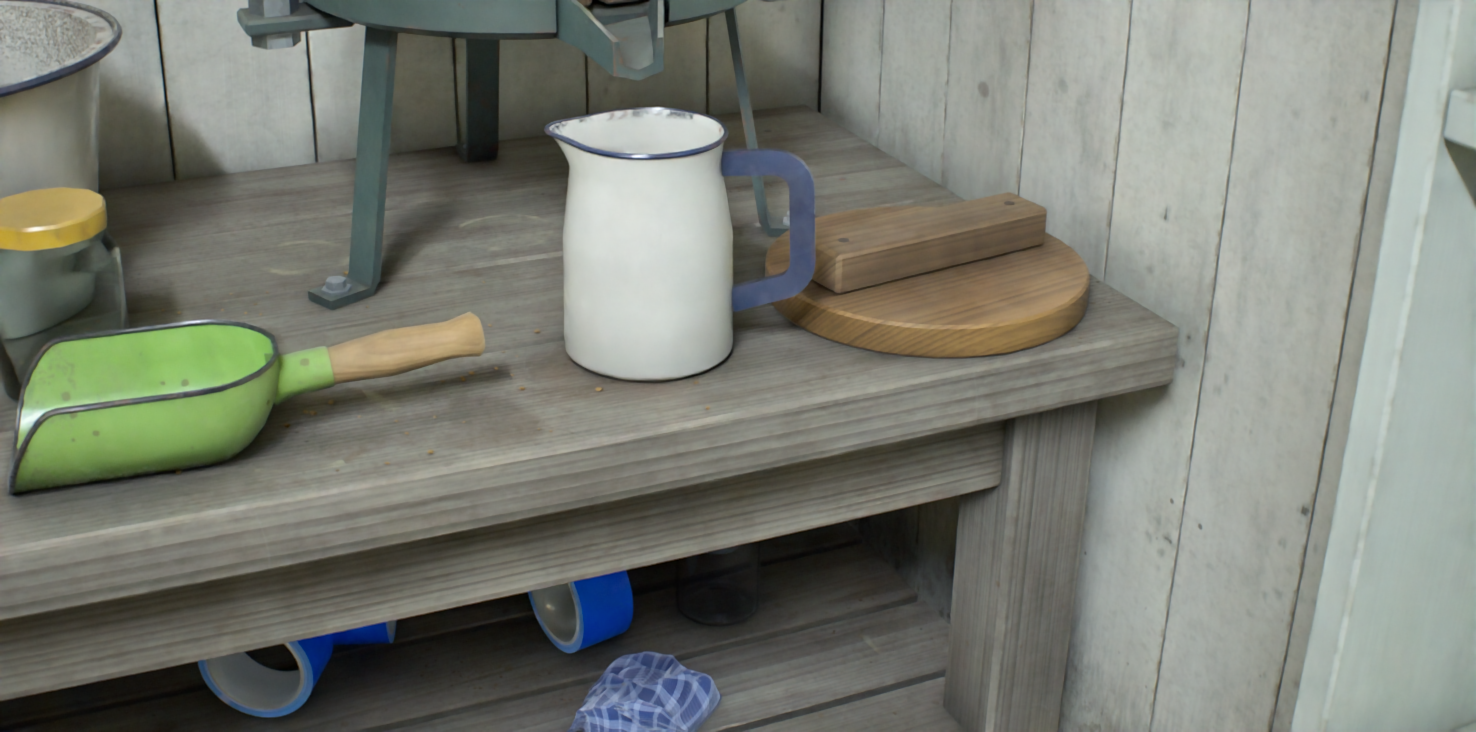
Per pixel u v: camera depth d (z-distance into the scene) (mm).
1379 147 948
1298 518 1059
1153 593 1224
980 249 1157
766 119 1566
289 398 1007
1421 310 697
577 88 1528
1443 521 758
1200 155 1103
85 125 1085
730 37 1214
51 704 1276
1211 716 1174
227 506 884
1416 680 796
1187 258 1132
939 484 1136
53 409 856
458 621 1398
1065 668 1236
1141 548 1231
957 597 1243
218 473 918
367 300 1152
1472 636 803
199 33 1372
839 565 1485
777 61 1602
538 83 1511
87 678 931
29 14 1198
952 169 1414
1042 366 1076
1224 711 1159
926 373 1046
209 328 968
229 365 973
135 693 1293
